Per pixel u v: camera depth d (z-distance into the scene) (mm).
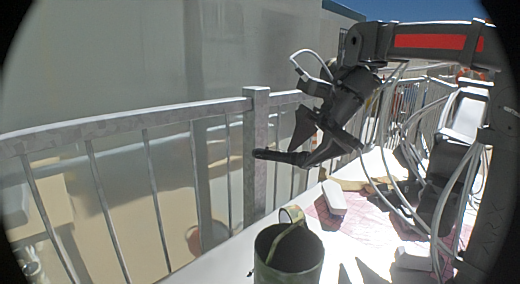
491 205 211
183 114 431
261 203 662
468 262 236
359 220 627
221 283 440
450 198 328
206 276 455
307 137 471
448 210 326
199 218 539
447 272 440
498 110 188
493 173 210
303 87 368
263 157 492
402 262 457
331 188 703
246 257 506
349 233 578
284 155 457
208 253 514
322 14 4540
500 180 202
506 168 195
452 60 240
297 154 437
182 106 427
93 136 333
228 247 533
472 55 214
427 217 340
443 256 485
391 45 313
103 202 376
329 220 628
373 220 626
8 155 255
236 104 515
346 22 5276
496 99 189
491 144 205
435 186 349
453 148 324
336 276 456
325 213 658
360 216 644
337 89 411
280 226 363
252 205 647
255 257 307
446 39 241
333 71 435
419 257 442
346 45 392
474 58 215
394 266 473
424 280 430
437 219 269
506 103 179
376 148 1170
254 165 599
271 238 365
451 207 329
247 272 467
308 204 701
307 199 727
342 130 394
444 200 259
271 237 365
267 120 587
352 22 5478
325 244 544
